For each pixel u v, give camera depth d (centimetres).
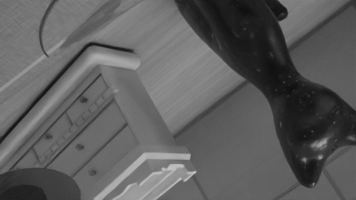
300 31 43.6
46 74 33.6
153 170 30.2
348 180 41.1
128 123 32.0
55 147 34.5
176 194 46.2
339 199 41.1
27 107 35.3
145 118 33.1
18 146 36.2
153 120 33.5
